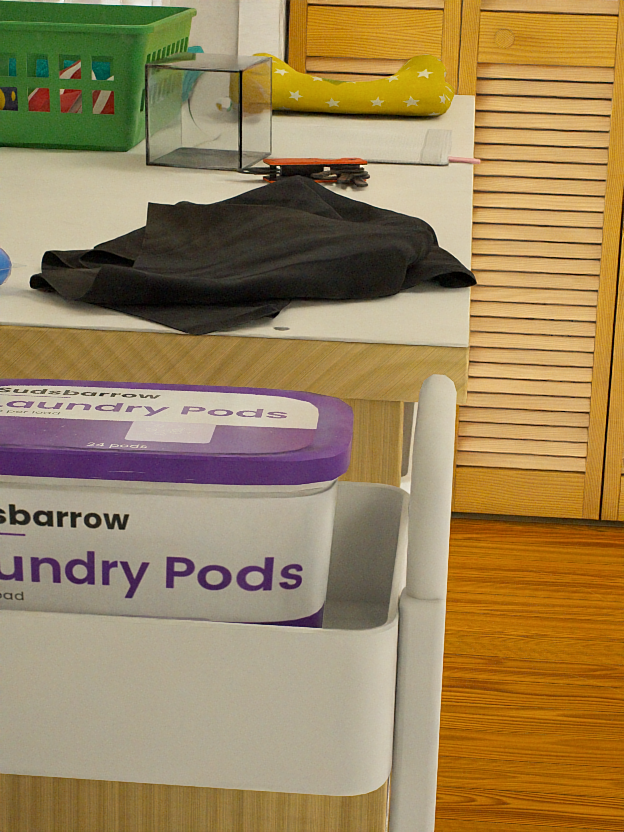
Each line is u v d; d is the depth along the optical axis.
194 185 1.334
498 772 2.465
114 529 0.745
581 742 2.560
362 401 0.897
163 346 0.894
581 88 3.231
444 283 1.005
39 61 1.776
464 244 1.136
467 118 1.797
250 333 0.889
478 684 2.740
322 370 0.890
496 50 3.214
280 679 0.710
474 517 3.483
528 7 3.198
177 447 0.747
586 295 3.326
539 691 2.722
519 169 3.275
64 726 0.723
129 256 1.017
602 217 3.287
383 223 1.083
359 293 0.962
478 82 3.245
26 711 0.723
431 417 0.744
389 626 0.711
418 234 1.013
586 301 3.324
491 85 3.242
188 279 0.928
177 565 0.748
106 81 1.469
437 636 0.725
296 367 0.891
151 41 1.490
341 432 0.771
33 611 0.714
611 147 3.240
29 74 1.727
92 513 0.744
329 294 0.953
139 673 0.714
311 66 3.257
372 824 0.955
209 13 3.214
